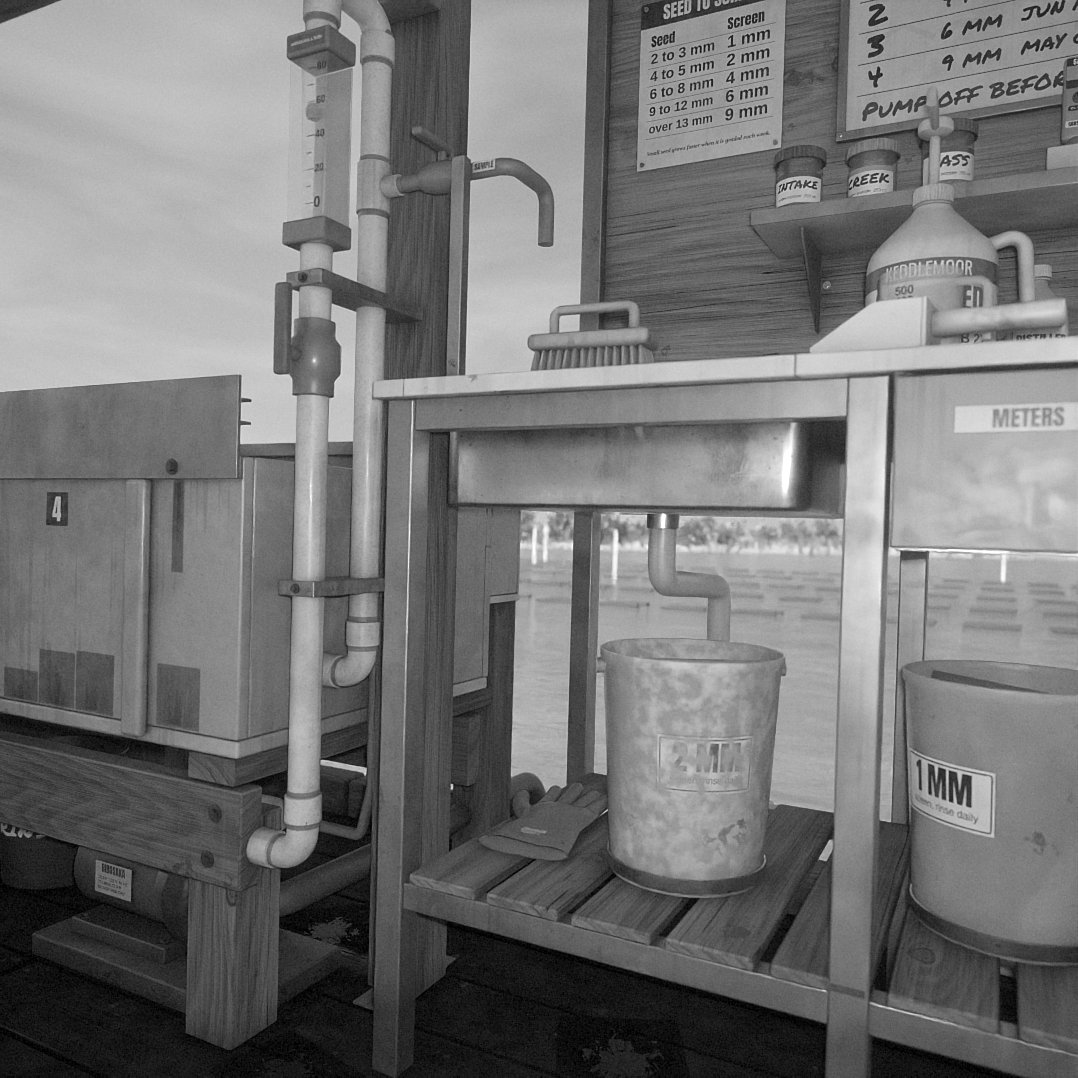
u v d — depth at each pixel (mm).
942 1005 856
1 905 1626
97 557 1297
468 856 1204
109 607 1285
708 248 1564
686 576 1330
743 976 946
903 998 870
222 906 1202
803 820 1395
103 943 1420
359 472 1251
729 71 1544
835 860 898
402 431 1144
